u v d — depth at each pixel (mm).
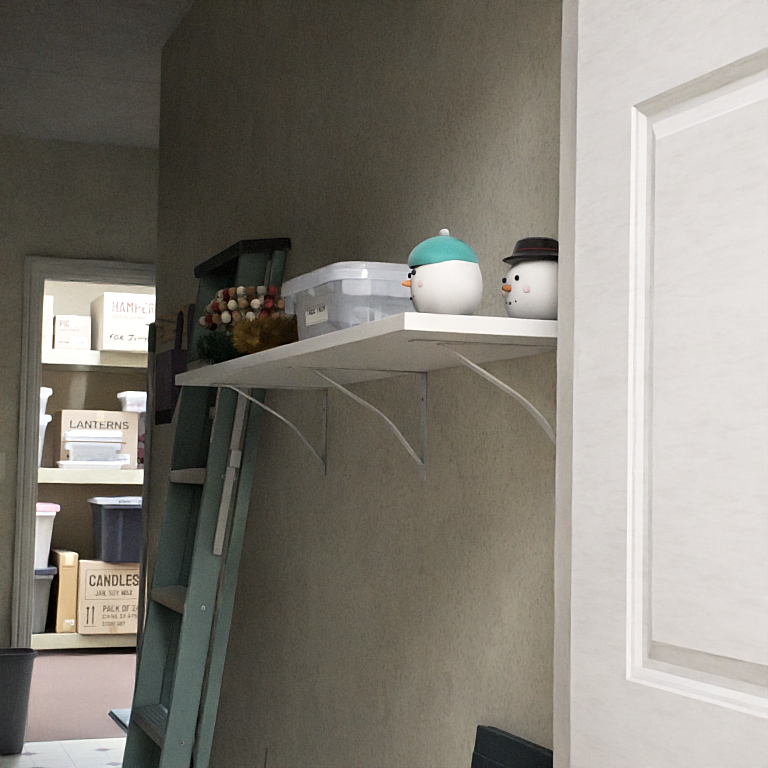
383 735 2647
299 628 3180
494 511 2216
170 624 3658
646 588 1453
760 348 1280
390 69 2749
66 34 4883
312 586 3100
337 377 2703
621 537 1482
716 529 1331
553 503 2027
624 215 1502
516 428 2152
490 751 2116
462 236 2379
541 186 2103
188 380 2936
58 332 9212
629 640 1465
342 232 2995
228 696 3764
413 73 2629
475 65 2356
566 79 1738
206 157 4268
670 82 1432
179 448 3687
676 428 1398
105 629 9159
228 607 3258
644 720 1430
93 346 9488
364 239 2858
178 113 4692
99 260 6483
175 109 4742
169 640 3685
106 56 5132
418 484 2527
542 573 2052
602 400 1528
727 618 1311
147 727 3408
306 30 3306
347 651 2860
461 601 2326
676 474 1395
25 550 6312
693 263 1383
